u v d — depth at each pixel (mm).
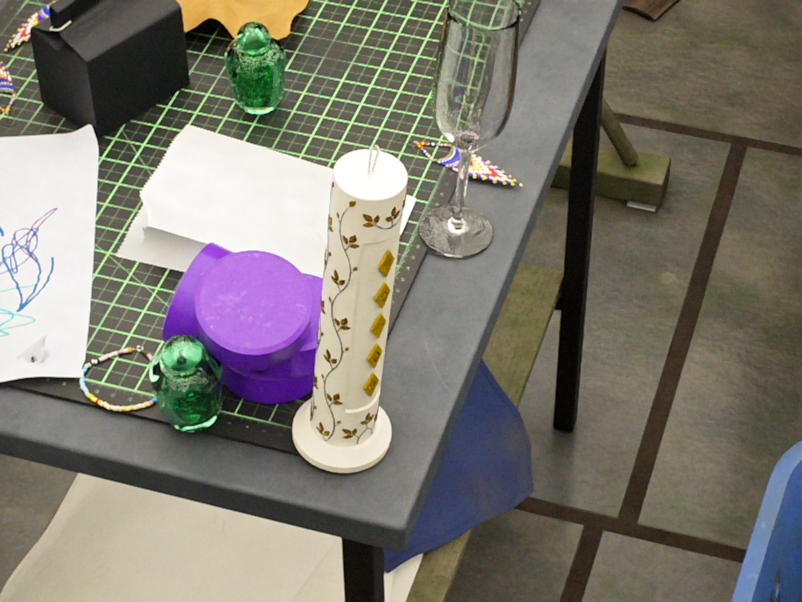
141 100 1580
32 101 1602
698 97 2817
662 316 2494
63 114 1584
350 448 1307
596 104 1994
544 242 2597
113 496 1898
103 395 1363
